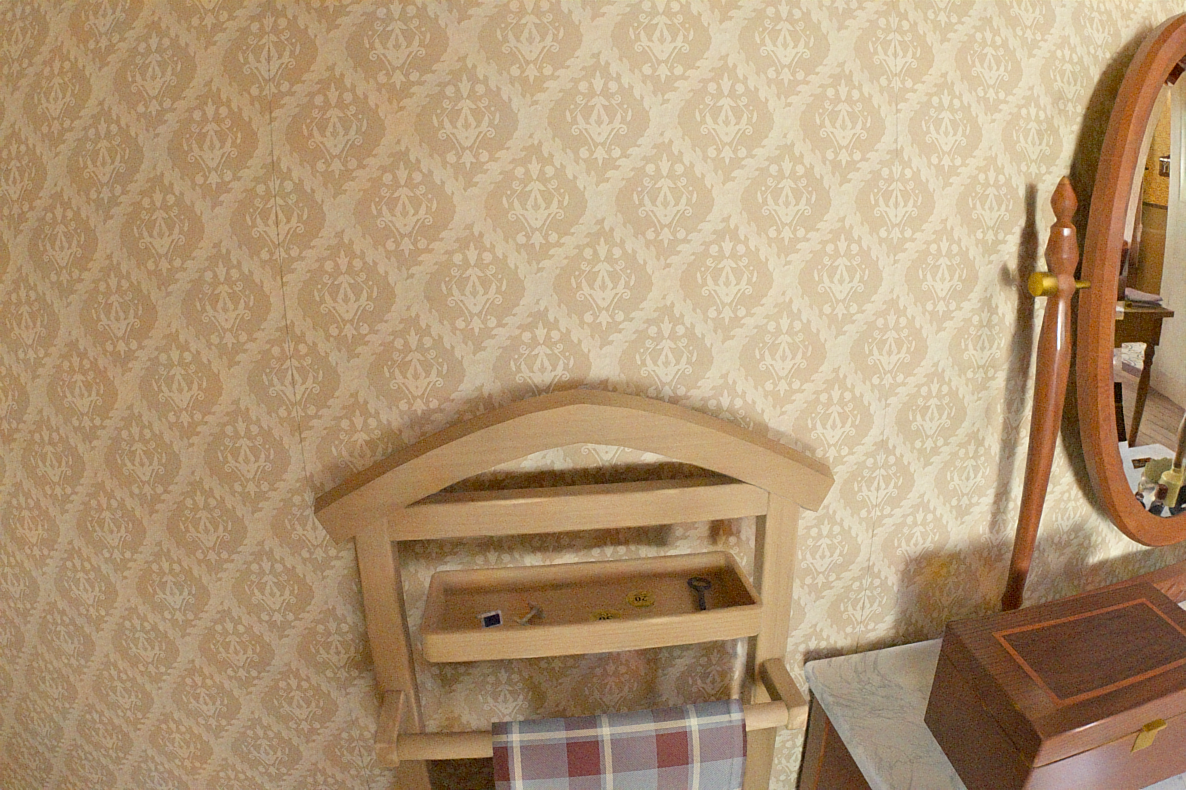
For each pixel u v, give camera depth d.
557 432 0.519
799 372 0.617
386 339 0.574
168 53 0.497
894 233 0.596
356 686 0.650
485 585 0.542
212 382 0.567
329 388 0.579
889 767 0.512
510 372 0.591
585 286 0.580
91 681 0.624
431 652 0.458
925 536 0.674
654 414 0.523
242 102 0.516
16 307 0.529
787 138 0.567
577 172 0.558
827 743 0.652
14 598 0.594
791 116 0.563
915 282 0.608
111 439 0.568
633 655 0.670
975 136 0.581
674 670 0.680
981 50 0.562
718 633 0.476
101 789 0.662
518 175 0.554
